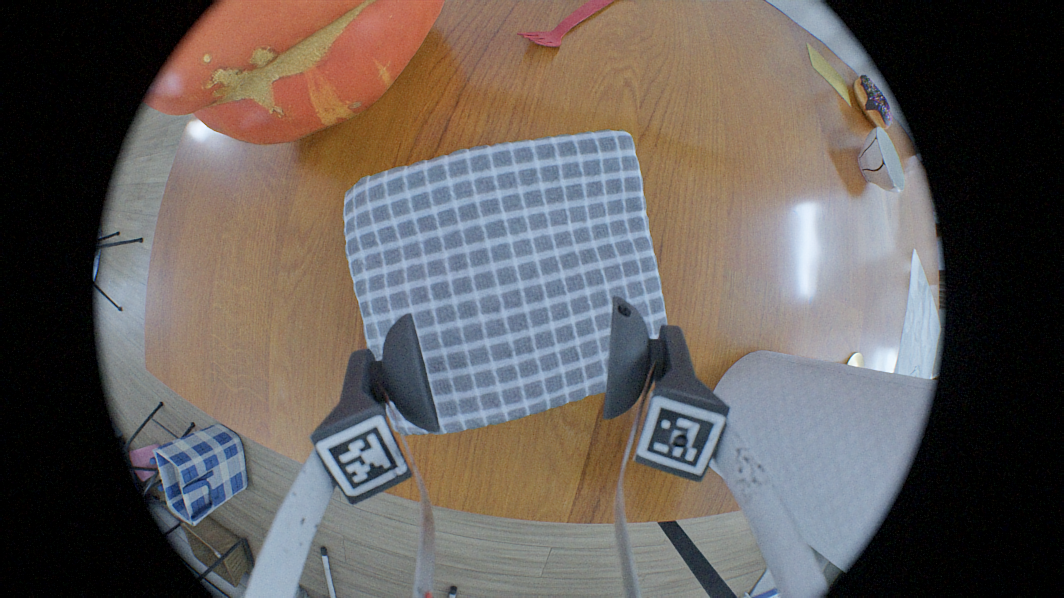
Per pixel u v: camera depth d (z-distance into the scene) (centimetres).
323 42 10.8
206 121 11.7
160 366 20.4
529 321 15.4
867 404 9.0
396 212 14.9
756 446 15.6
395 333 8.8
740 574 97.5
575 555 94.2
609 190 15.8
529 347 15.5
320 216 21.6
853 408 9.8
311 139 21.6
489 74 22.2
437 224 15.3
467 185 14.9
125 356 84.4
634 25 22.9
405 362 8.2
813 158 23.6
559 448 22.1
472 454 21.9
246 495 88.6
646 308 16.3
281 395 21.3
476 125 22.1
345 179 21.7
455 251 15.4
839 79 24.4
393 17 12.3
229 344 21.0
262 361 21.2
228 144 21.1
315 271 21.5
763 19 24.0
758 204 23.1
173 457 53.3
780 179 23.3
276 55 9.2
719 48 23.3
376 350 15.4
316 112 14.7
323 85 13.2
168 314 20.6
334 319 21.6
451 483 21.8
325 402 21.5
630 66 22.7
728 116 23.1
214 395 20.8
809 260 23.3
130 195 85.2
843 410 10.4
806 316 23.2
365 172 21.8
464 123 22.1
